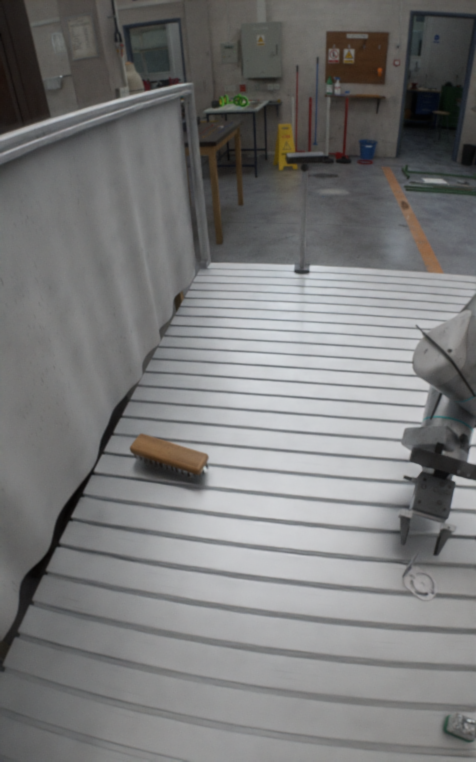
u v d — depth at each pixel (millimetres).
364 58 5281
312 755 491
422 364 649
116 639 620
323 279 1489
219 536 755
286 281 1483
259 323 1282
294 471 859
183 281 1457
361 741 500
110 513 800
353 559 719
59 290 734
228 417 985
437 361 619
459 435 705
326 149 5772
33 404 693
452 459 643
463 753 482
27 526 680
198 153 1345
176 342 1227
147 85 6841
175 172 1276
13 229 597
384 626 628
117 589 695
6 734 510
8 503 632
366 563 700
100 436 947
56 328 740
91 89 3026
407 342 1177
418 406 988
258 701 548
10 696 549
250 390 1053
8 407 630
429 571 679
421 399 999
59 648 618
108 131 837
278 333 1237
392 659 578
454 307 1315
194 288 1476
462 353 607
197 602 673
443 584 659
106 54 2856
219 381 1085
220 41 5431
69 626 635
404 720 514
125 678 575
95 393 910
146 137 1030
